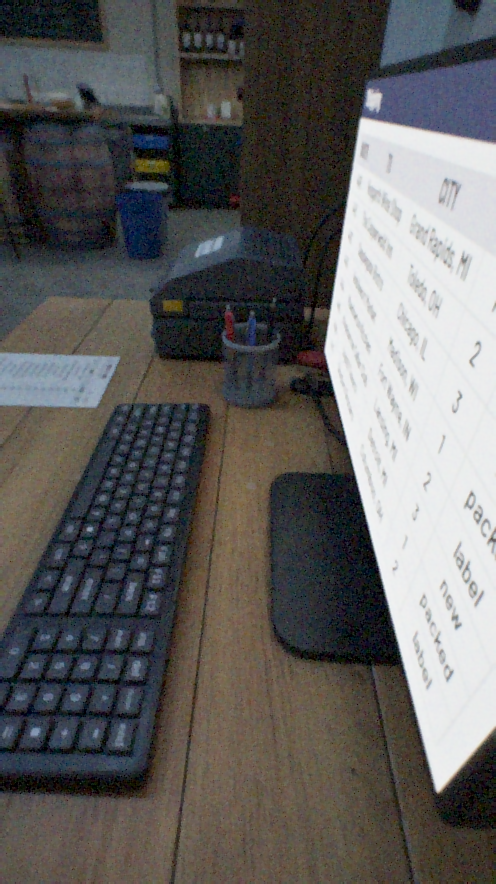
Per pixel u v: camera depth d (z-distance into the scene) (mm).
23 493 505
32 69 5198
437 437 219
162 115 5057
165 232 4216
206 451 576
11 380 698
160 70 5172
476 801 181
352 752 315
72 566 404
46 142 3481
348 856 273
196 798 292
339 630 373
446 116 228
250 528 475
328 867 268
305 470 553
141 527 440
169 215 5323
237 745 316
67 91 5305
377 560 309
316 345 841
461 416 195
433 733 211
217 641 375
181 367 754
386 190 327
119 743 292
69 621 368
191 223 5031
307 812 288
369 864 270
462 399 195
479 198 189
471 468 185
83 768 287
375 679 355
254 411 655
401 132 299
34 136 3491
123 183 5357
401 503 265
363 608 391
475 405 184
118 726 300
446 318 215
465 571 186
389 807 292
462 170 206
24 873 262
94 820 281
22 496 501
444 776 198
